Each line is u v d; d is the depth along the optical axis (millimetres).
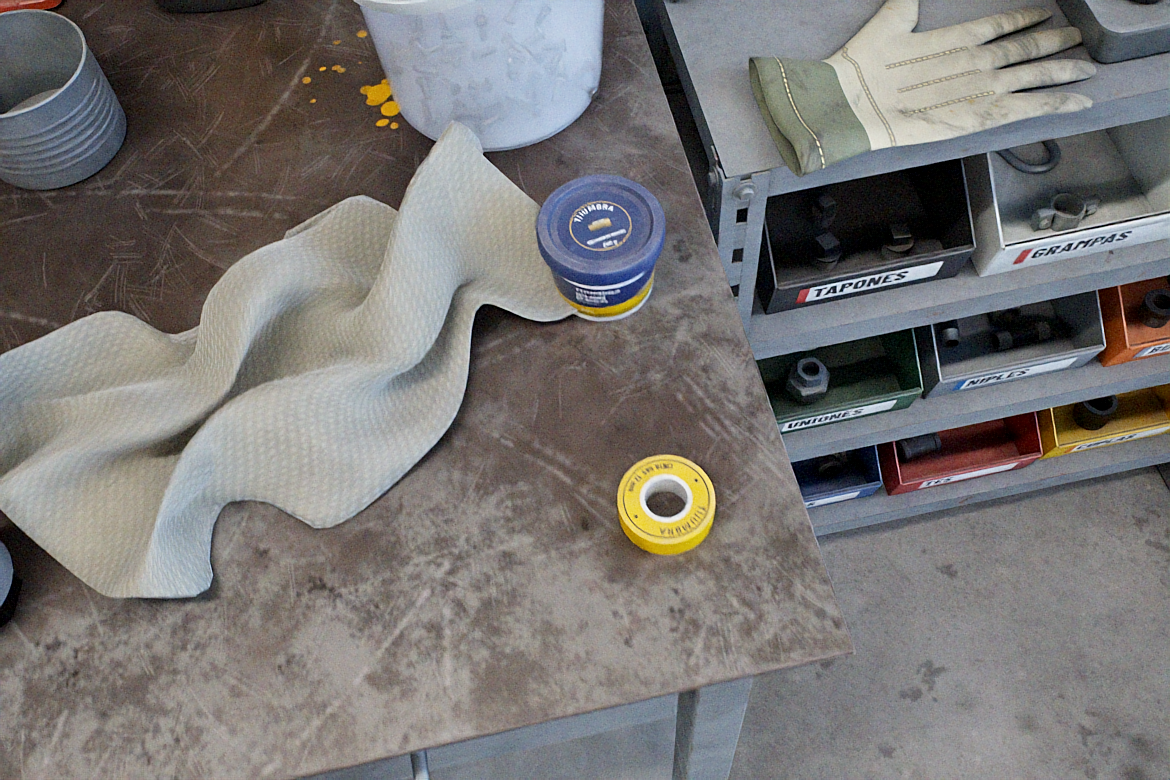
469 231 743
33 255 796
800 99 870
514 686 626
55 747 623
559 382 723
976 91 869
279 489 682
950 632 1525
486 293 737
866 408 1252
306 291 701
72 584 670
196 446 656
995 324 1337
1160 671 1487
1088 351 1248
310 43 890
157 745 620
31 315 770
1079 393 1301
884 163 879
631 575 655
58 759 619
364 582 661
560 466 693
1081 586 1549
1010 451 1518
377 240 765
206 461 664
